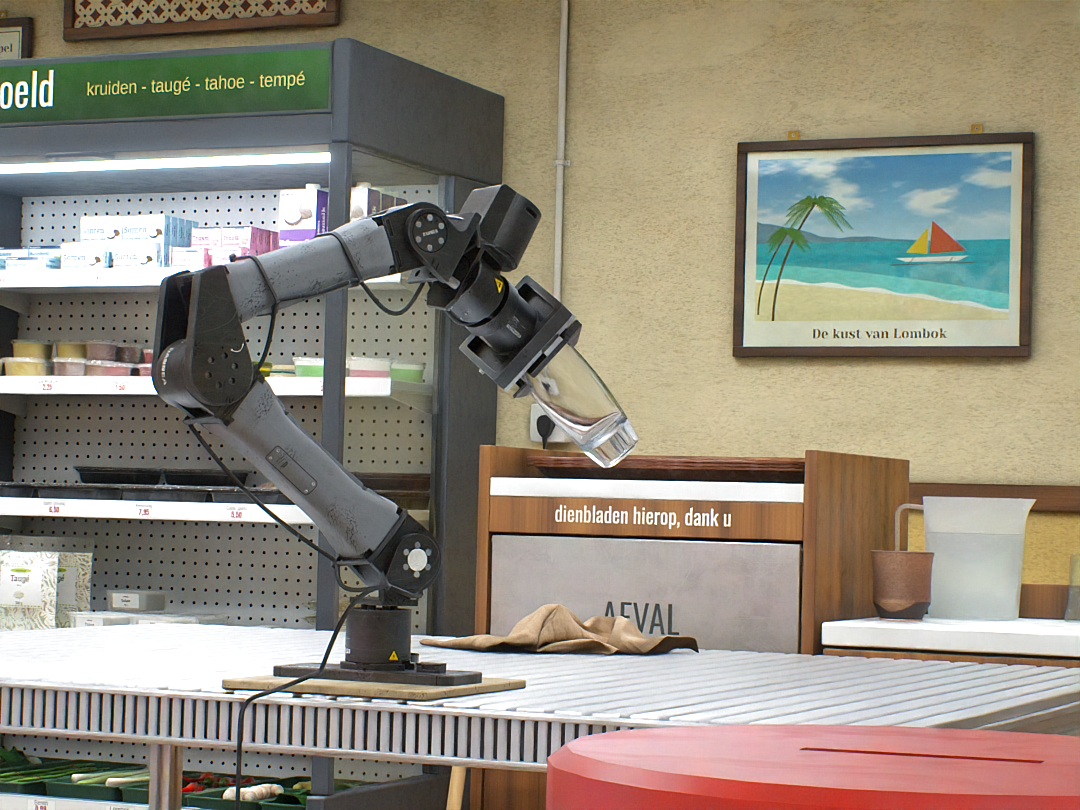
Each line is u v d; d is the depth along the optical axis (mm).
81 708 2347
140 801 5331
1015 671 2968
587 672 2720
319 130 5069
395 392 5379
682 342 5575
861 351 5386
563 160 5690
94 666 2600
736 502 3394
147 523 5910
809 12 5494
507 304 2447
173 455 5891
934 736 391
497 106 5675
